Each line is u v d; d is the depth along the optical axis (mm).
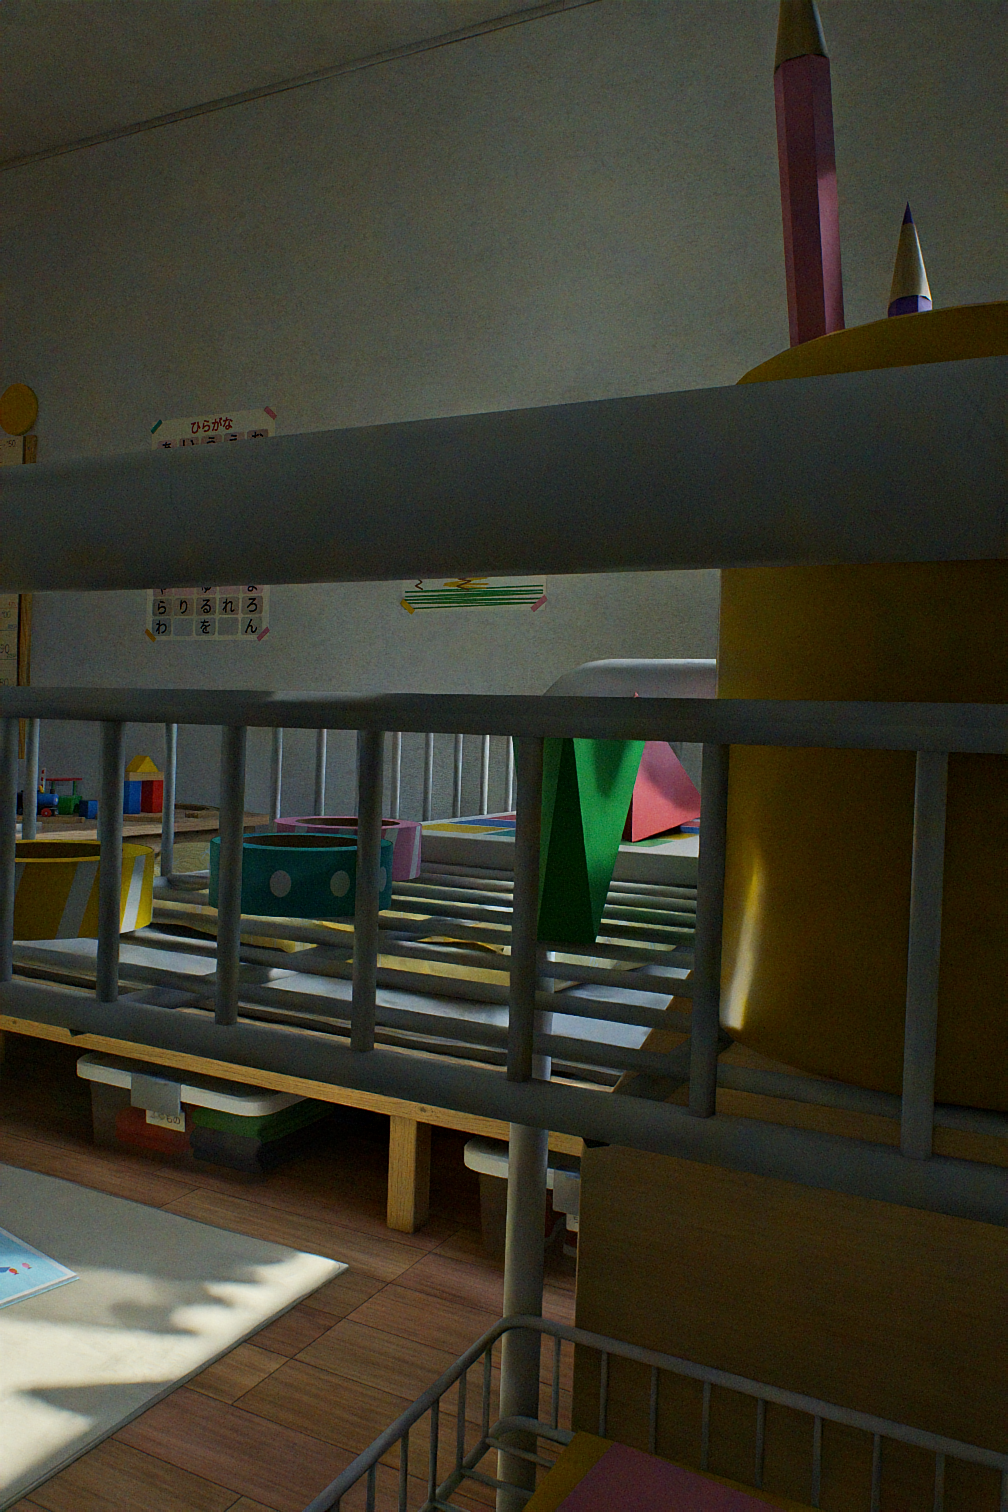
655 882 348
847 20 2320
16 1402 1191
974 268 2209
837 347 149
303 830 326
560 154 2615
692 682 521
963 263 2218
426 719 153
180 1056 1798
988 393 105
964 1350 505
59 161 3363
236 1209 1697
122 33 2793
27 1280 1439
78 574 163
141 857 241
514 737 263
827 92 154
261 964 223
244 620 3037
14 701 190
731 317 2430
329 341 2912
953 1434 507
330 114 2912
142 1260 1515
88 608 3304
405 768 2804
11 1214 1640
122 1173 1817
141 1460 1113
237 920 172
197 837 2741
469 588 2720
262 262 3013
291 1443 1148
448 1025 175
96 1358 1279
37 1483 1067
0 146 3368
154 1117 1856
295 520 141
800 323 158
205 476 147
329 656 2910
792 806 153
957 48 2224
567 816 234
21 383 3435
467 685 2724
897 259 209
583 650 2586
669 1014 185
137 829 2489
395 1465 1119
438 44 2755
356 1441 1155
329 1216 1684
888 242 2282
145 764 2813
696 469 116
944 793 126
